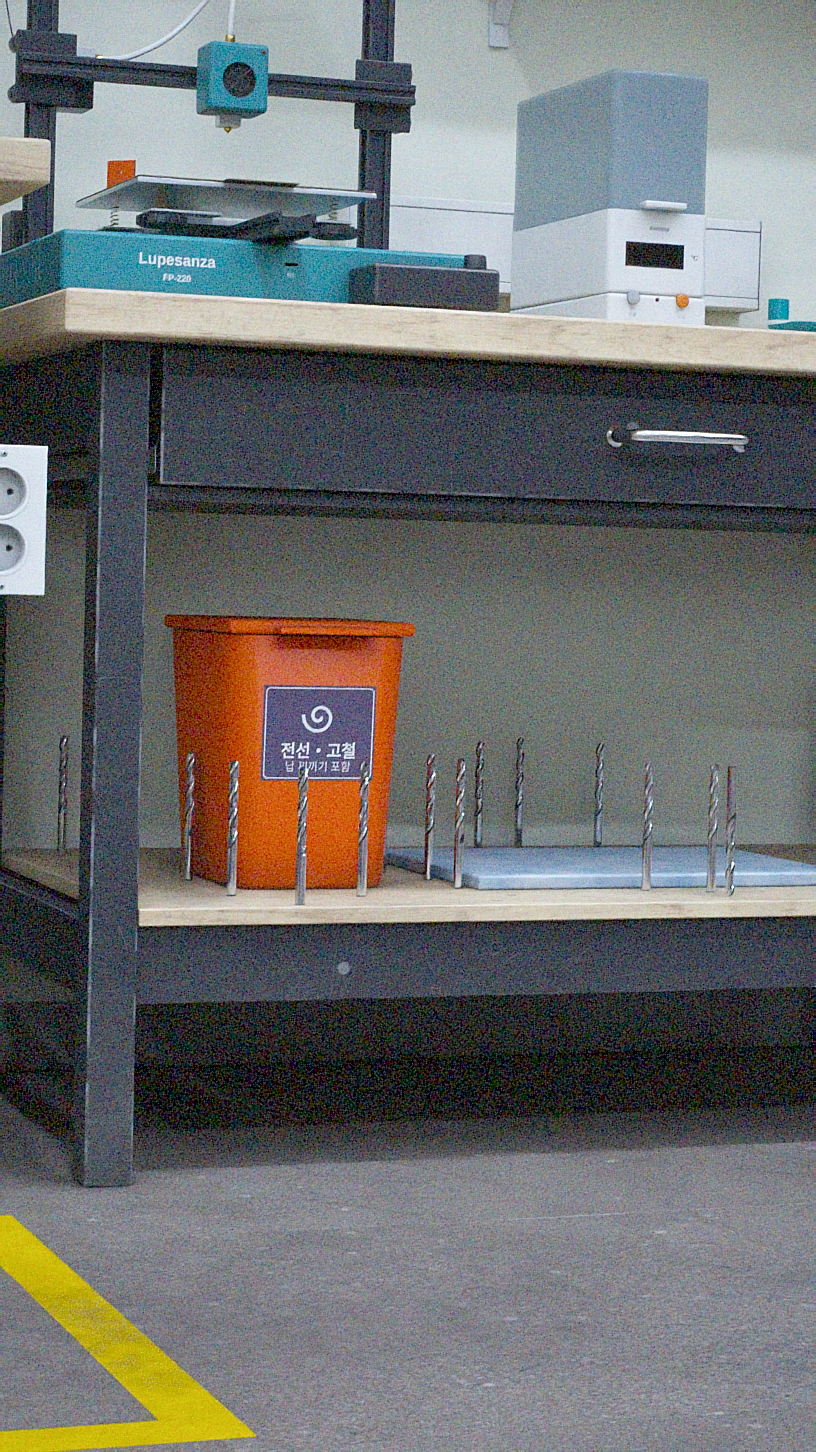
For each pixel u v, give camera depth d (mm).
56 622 3279
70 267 2757
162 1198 2644
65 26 3246
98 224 3271
